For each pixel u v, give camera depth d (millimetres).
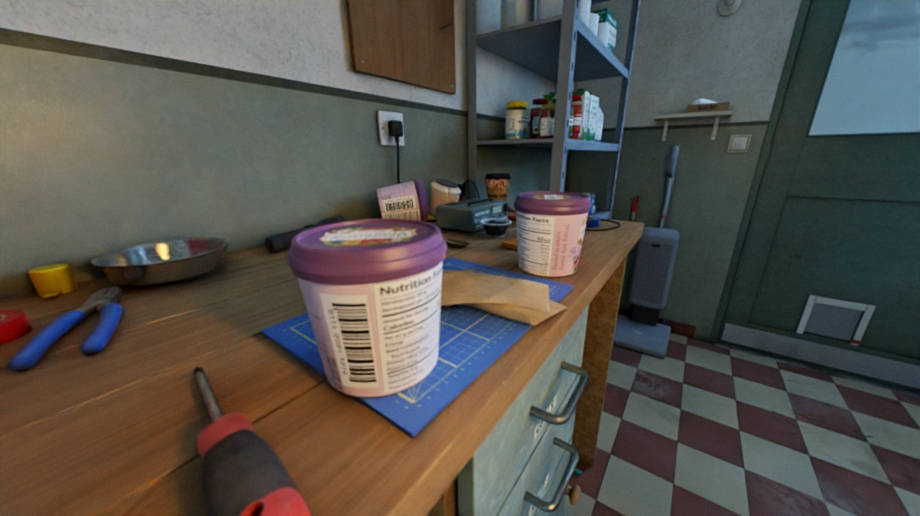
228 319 356
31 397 242
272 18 601
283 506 136
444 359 279
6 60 386
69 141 435
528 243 472
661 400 1441
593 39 1029
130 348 303
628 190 1907
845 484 1072
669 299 1942
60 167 432
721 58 1529
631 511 994
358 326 210
